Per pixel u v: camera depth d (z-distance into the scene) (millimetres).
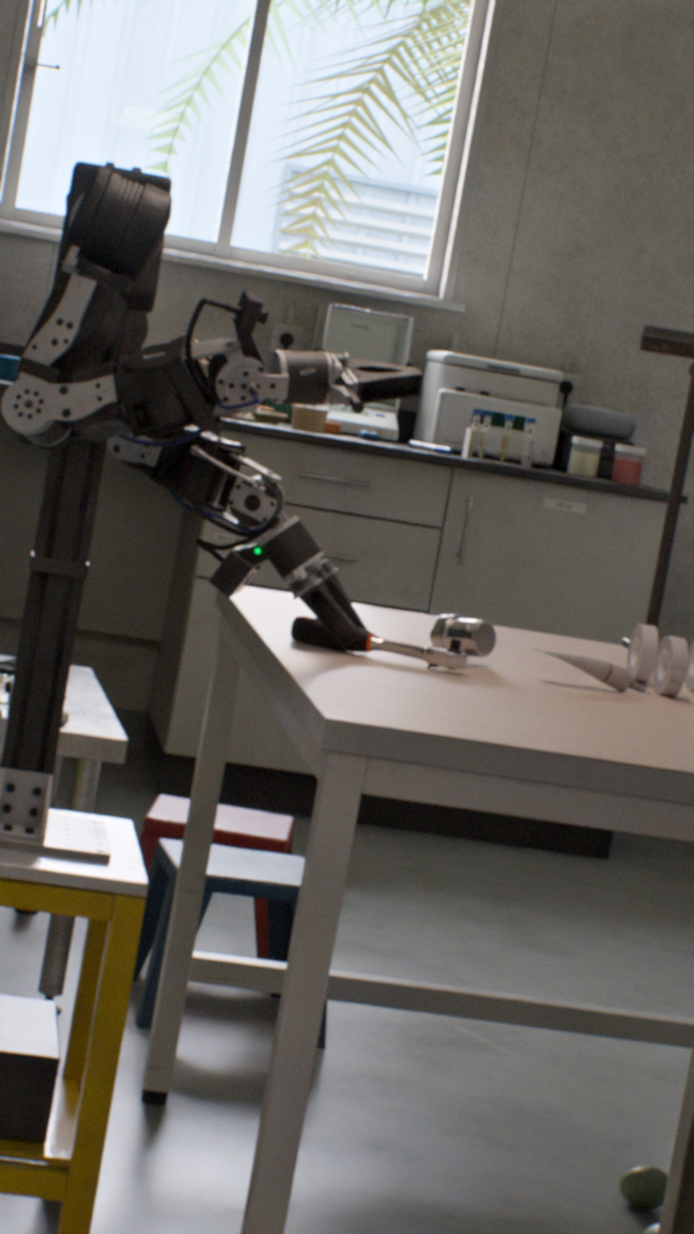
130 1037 4092
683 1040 3847
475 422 6279
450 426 6437
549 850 6442
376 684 2827
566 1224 3529
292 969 2528
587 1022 3824
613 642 6331
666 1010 4915
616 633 6330
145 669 6890
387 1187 3557
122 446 3136
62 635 3038
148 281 2953
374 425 6527
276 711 2943
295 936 2534
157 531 6773
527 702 2898
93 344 2838
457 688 2918
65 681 3036
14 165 6731
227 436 6149
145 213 2817
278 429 6113
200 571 6177
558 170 6885
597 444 6367
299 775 6336
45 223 6759
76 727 4106
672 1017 3865
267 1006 4433
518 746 2524
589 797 2547
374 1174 3605
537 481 6261
